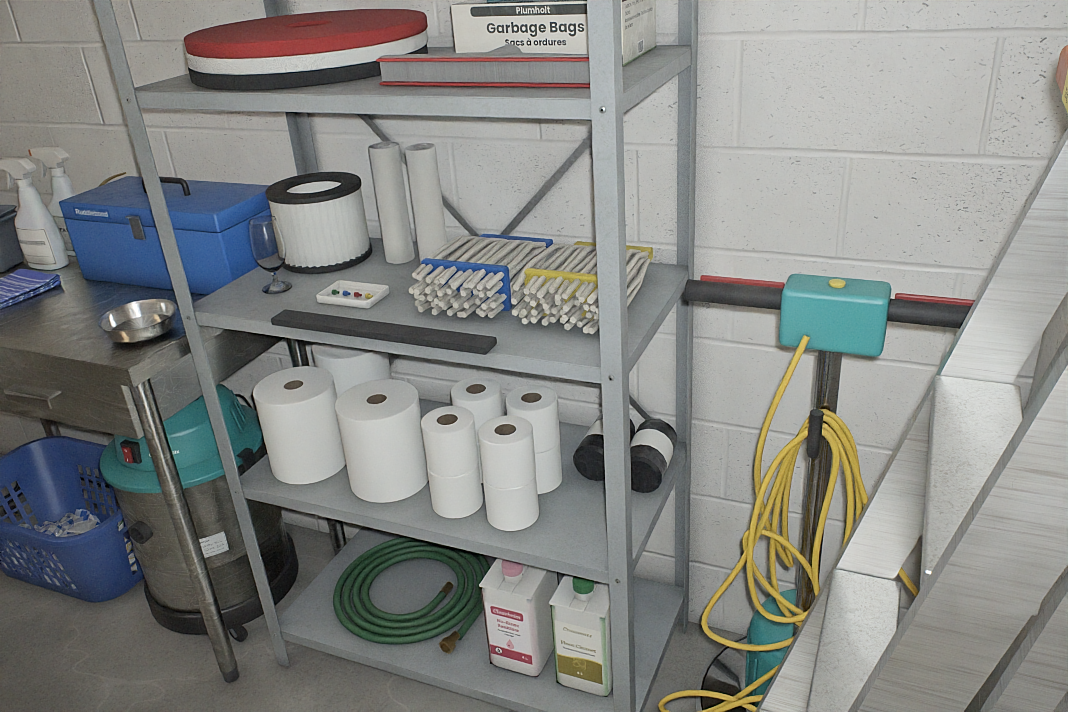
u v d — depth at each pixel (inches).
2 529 90.52
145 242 76.61
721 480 77.49
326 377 74.89
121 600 94.87
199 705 81.37
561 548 65.14
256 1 74.32
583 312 60.70
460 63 52.55
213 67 57.17
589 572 63.34
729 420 74.42
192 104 58.45
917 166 59.60
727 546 80.51
